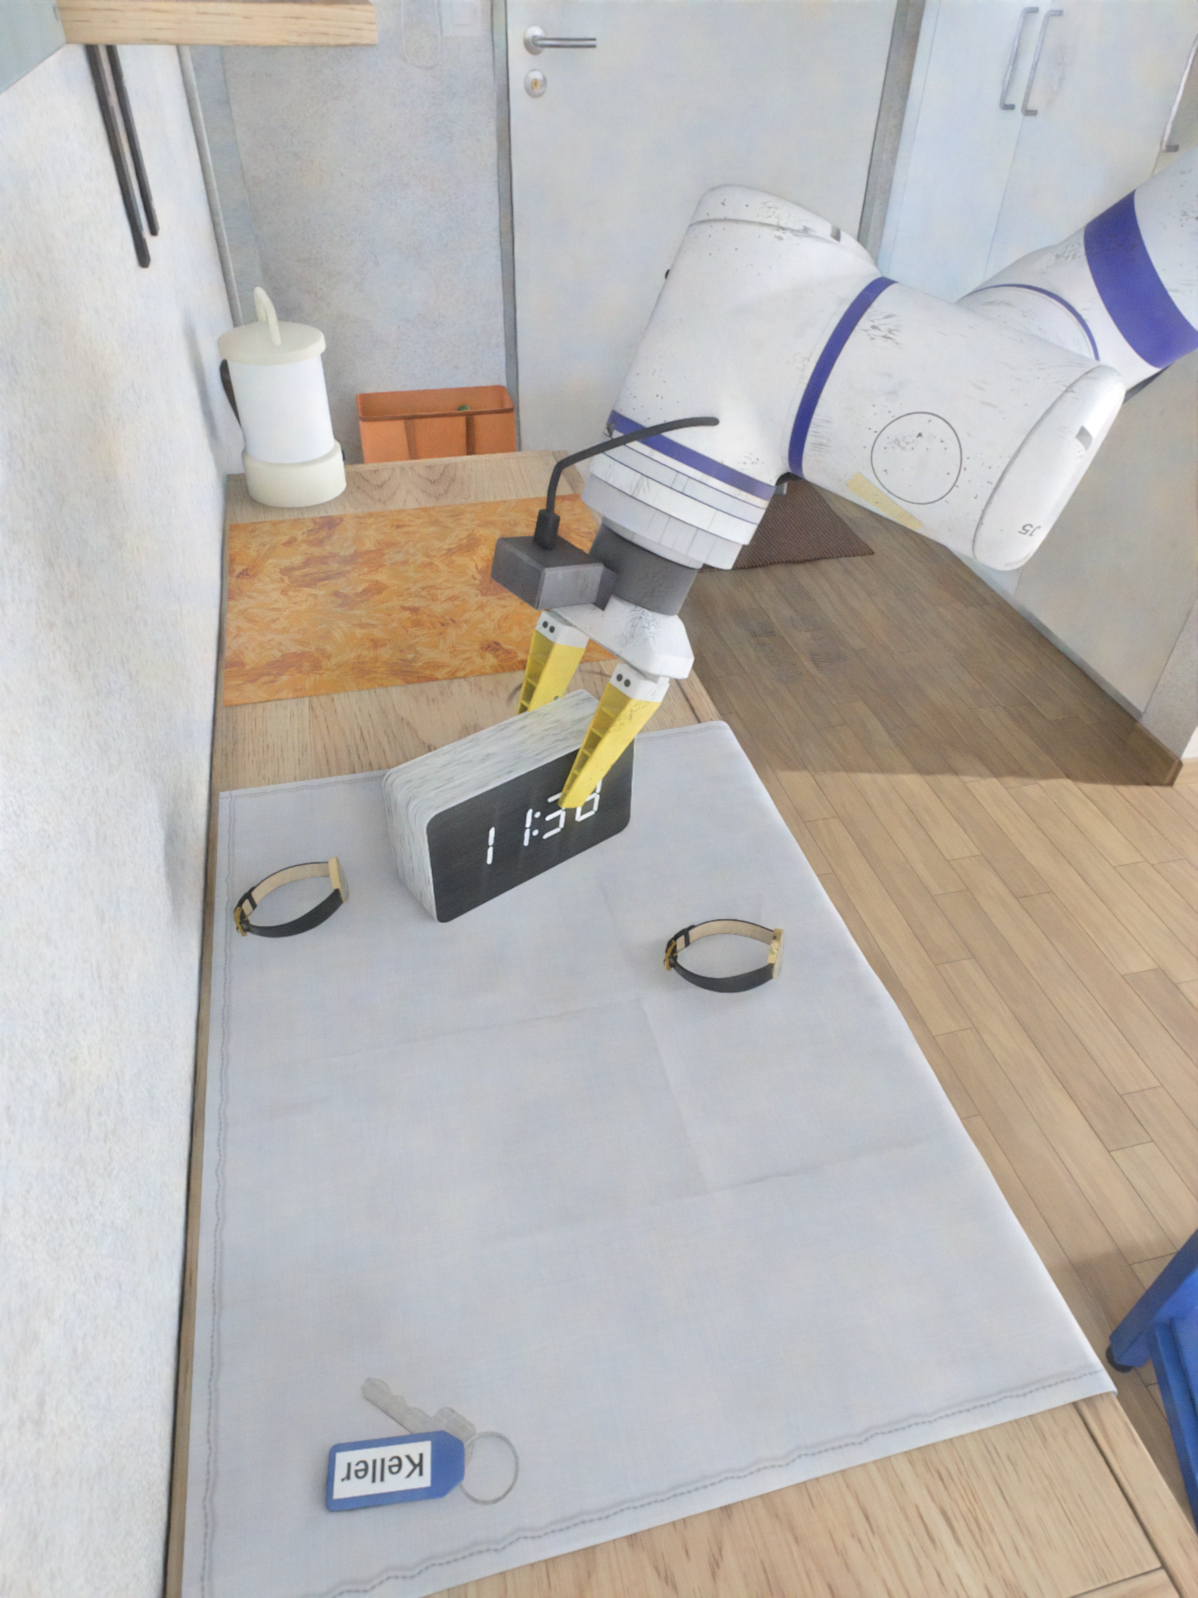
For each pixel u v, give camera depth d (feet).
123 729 1.639
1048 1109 4.732
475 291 8.472
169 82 3.812
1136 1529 1.285
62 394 1.580
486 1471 1.313
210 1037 1.809
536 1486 1.302
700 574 8.563
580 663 2.749
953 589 8.442
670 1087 1.748
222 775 2.363
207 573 2.832
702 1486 1.306
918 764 6.665
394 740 2.476
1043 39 6.653
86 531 1.597
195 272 3.688
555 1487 1.302
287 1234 1.543
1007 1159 4.539
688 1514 1.283
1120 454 6.612
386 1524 1.270
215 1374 1.395
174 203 3.384
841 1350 1.432
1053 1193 4.419
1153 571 6.481
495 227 8.210
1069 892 5.801
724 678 7.386
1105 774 6.621
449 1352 1.421
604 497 1.790
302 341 3.188
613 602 1.881
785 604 8.209
